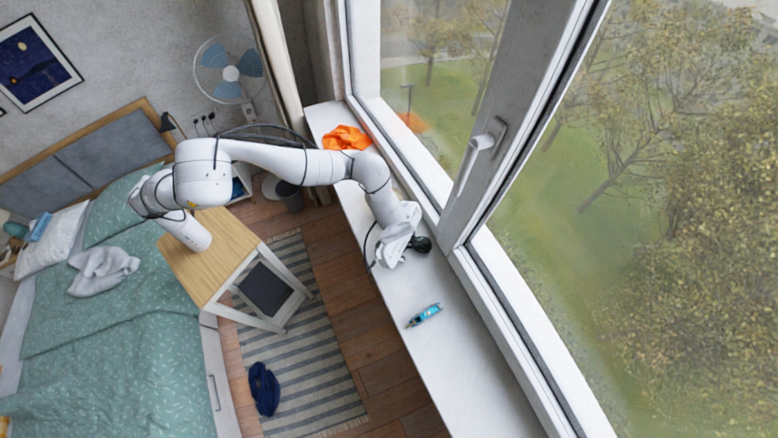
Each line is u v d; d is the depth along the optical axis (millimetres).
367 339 1292
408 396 1106
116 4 664
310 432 976
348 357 1231
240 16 1050
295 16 1193
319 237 1675
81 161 1019
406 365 1206
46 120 782
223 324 1294
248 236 757
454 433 423
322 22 877
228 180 328
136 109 1069
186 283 649
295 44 1339
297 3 1133
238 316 807
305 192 1905
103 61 805
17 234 921
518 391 467
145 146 1240
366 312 1385
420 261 682
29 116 703
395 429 1002
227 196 325
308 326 1321
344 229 1713
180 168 276
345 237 1677
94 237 970
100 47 750
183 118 1339
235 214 1781
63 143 897
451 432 425
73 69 721
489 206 451
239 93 1176
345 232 1699
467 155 333
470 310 598
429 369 515
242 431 944
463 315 591
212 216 802
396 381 1155
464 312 595
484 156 367
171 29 908
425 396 1103
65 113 836
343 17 797
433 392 482
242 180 1573
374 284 1486
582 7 151
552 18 172
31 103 669
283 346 1244
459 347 543
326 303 1412
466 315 590
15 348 586
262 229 1705
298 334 1291
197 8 900
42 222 895
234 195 1670
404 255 693
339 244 1645
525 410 437
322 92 1469
